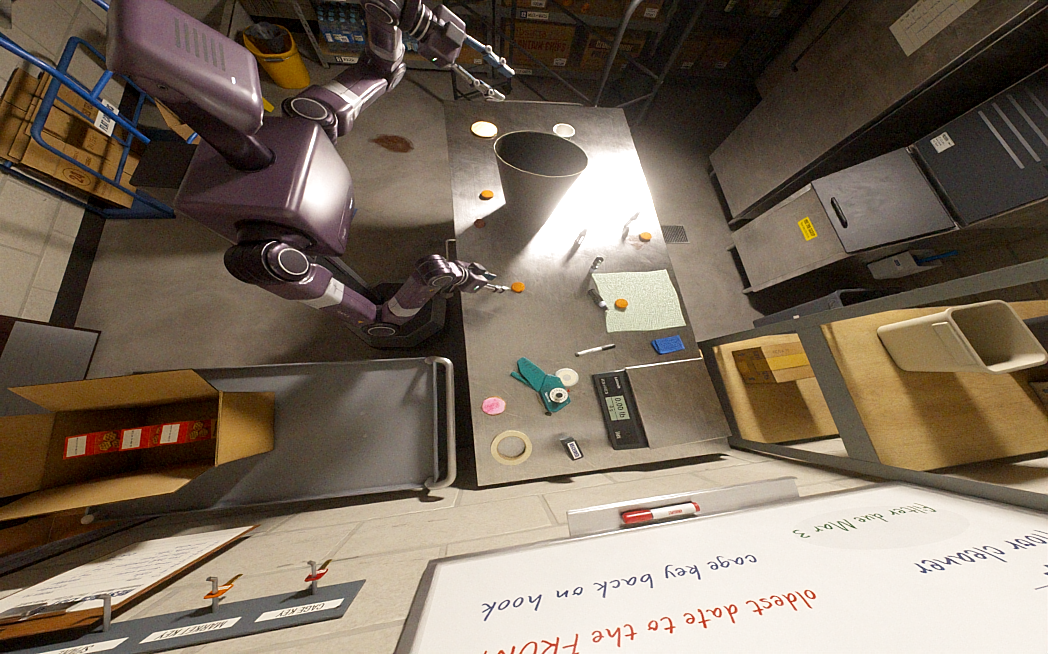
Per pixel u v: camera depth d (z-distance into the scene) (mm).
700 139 2746
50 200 1625
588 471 980
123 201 1840
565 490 827
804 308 1833
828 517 530
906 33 1323
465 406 1791
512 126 1331
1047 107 1109
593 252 1184
